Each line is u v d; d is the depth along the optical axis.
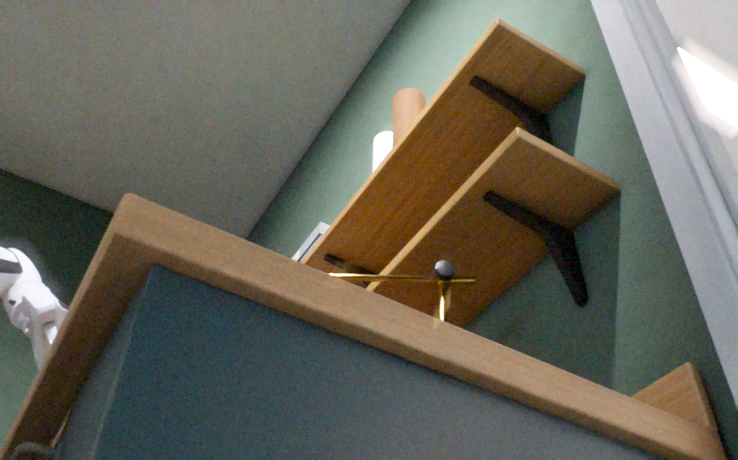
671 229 1.057
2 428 2.593
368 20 2.659
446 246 1.292
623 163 1.209
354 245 1.766
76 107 2.978
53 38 2.754
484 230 1.260
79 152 3.146
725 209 1.028
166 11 2.659
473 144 1.537
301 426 0.580
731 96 2.765
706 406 0.864
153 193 3.303
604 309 1.118
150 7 2.650
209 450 0.527
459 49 2.024
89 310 0.648
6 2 2.655
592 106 1.351
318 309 0.638
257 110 2.959
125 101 2.948
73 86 2.905
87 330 0.670
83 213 3.314
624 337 1.058
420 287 1.373
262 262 0.634
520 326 1.291
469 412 0.685
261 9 2.641
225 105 2.946
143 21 2.691
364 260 1.803
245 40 2.733
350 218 1.702
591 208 1.216
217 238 0.624
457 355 0.692
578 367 1.120
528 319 1.278
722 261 0.941
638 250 1.101
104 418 0.505
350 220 1.707
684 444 0.796
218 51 2.771
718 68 2.752
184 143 3.092
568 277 1.178
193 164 3.173
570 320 1.178
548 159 1.145
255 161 3.150
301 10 2.639
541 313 1.252
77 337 0.678
